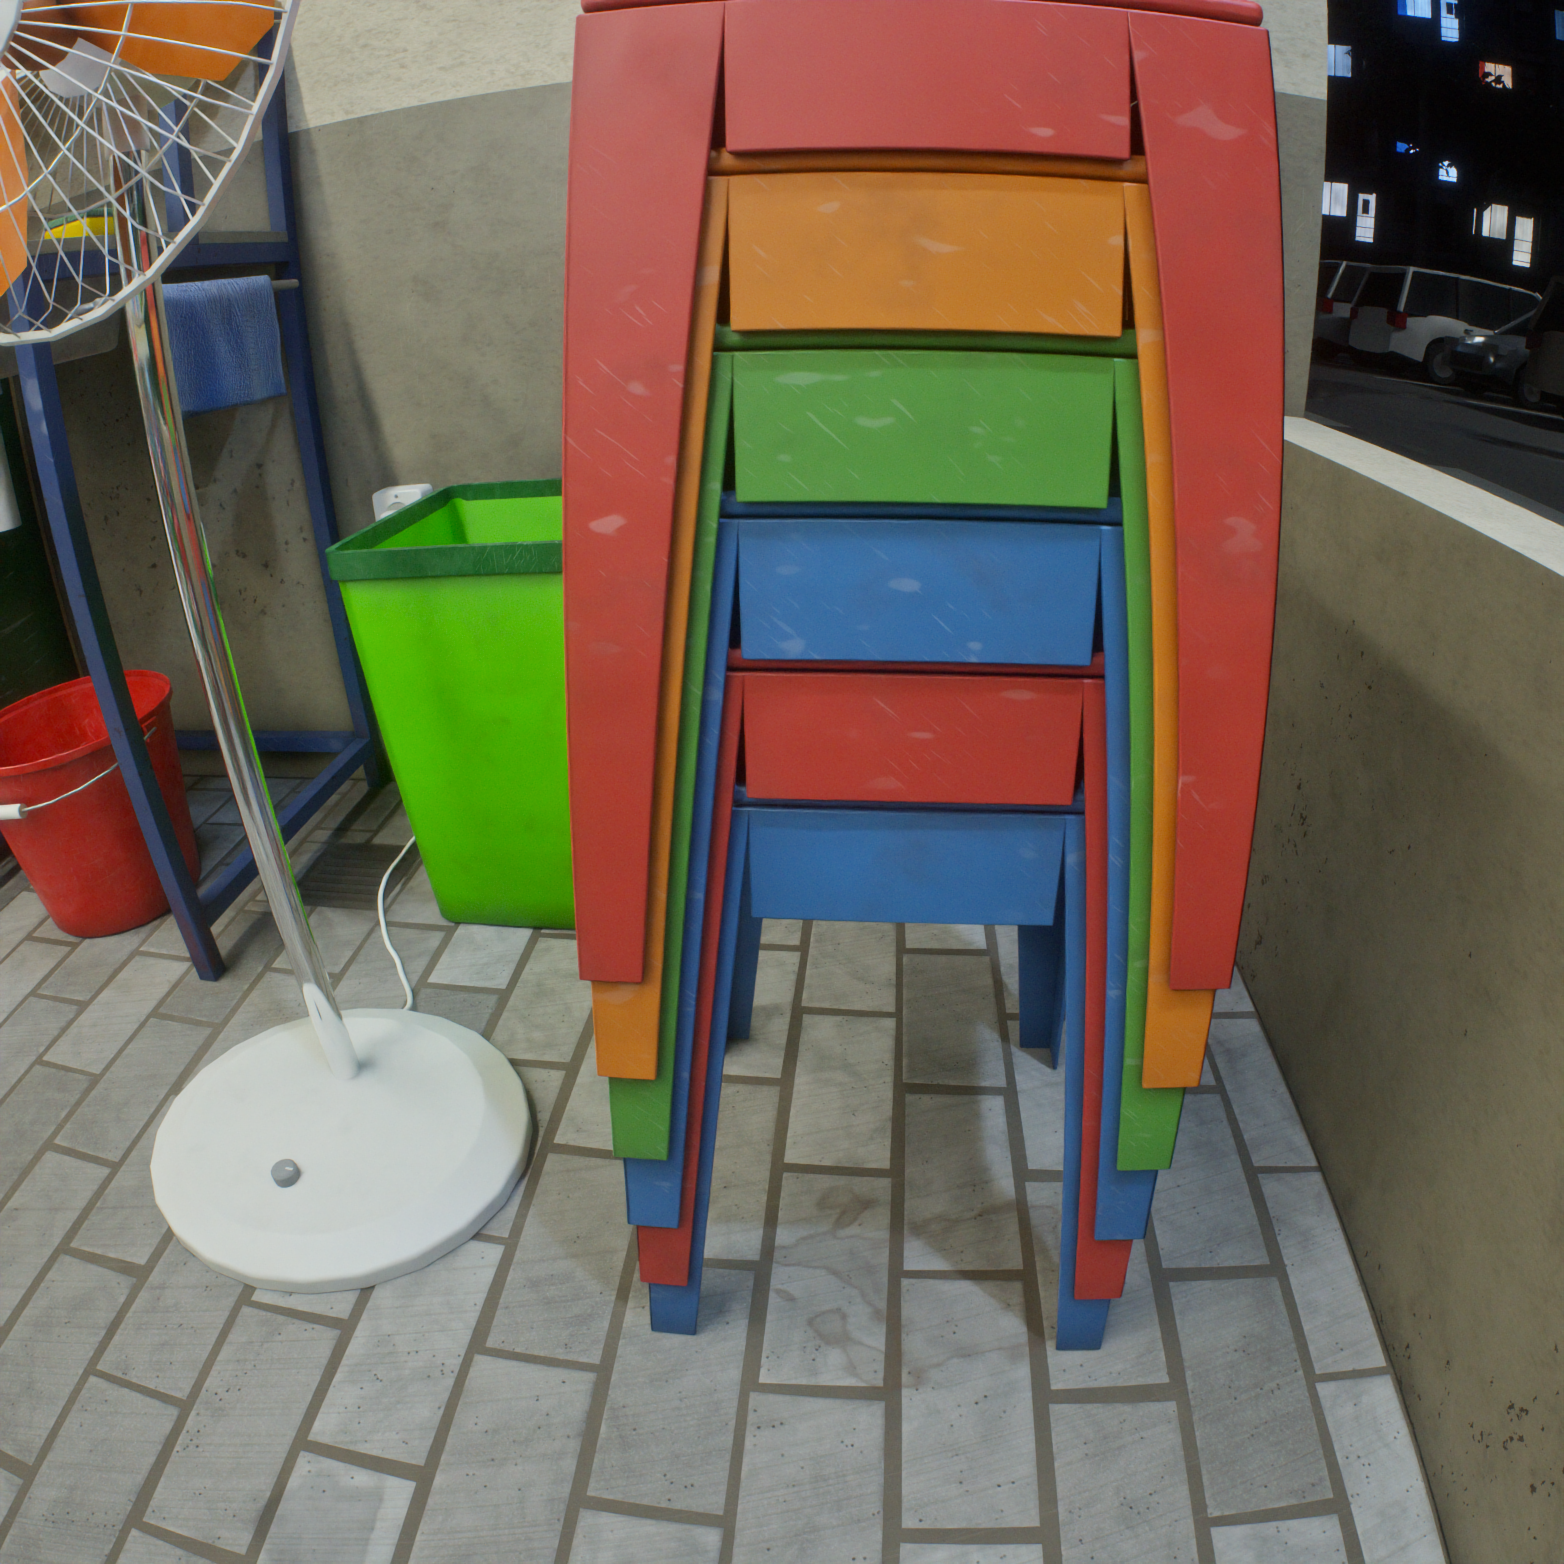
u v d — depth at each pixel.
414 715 0.978
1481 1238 0.511
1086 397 0.367
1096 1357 0.633
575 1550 0.513
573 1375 0.631
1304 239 0.977
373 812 1.371
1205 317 0.340
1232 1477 0.534
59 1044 0.914
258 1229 0.691
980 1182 0.789
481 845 1.059
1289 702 0.903
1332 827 0.801
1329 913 0.799
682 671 0.425
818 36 0.307
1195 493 0.369
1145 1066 0.497
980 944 1.081
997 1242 0.733
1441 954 0.608
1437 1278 0.553
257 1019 0.971
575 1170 0.808
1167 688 0.410
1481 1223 0.514
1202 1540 0.498
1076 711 0.435
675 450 0.378
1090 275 0.342
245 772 0.683
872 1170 0.807
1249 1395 0.588
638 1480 0.562
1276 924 0.920
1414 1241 0.593
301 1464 0.547
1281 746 0.923
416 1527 0.519
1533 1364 0.426
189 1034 0.944
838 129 0.322
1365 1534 0.476
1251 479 0.365
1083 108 0.311
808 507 0.402
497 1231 0.747
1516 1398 0.432
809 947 1.087
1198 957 0.460
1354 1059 0.728
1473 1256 0.516
